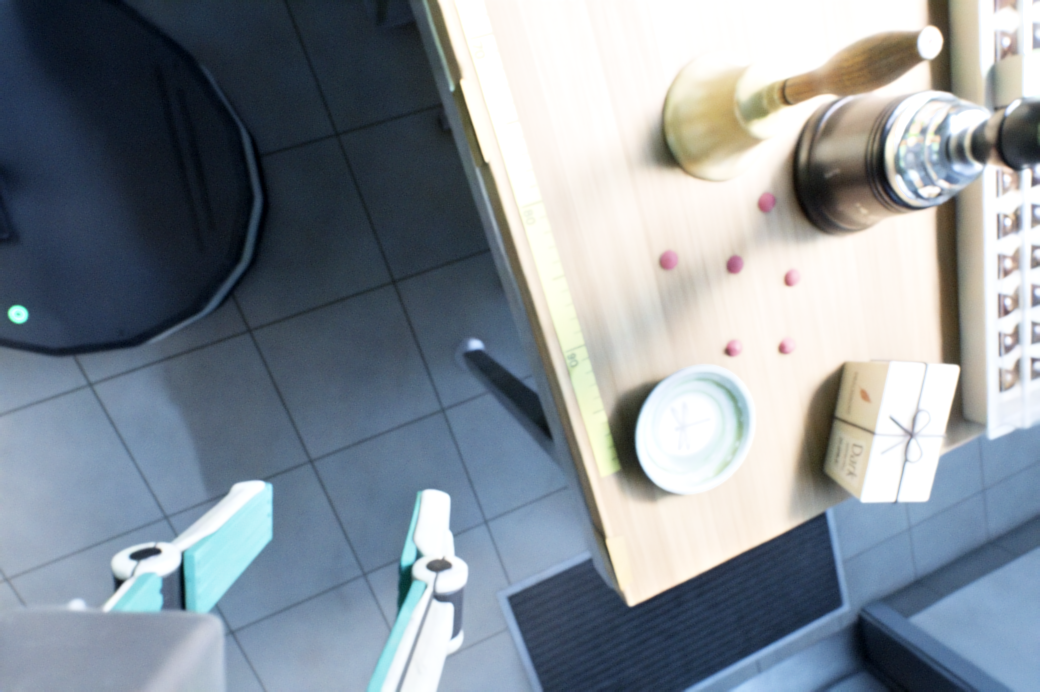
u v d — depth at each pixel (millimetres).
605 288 403
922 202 374
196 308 906
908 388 432
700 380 425
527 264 384
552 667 1538
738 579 1649
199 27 1044
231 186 884
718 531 473
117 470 1157
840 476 468
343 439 1267
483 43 348
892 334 481
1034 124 301
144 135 841
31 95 797
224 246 899
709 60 379
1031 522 1938
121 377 1125
